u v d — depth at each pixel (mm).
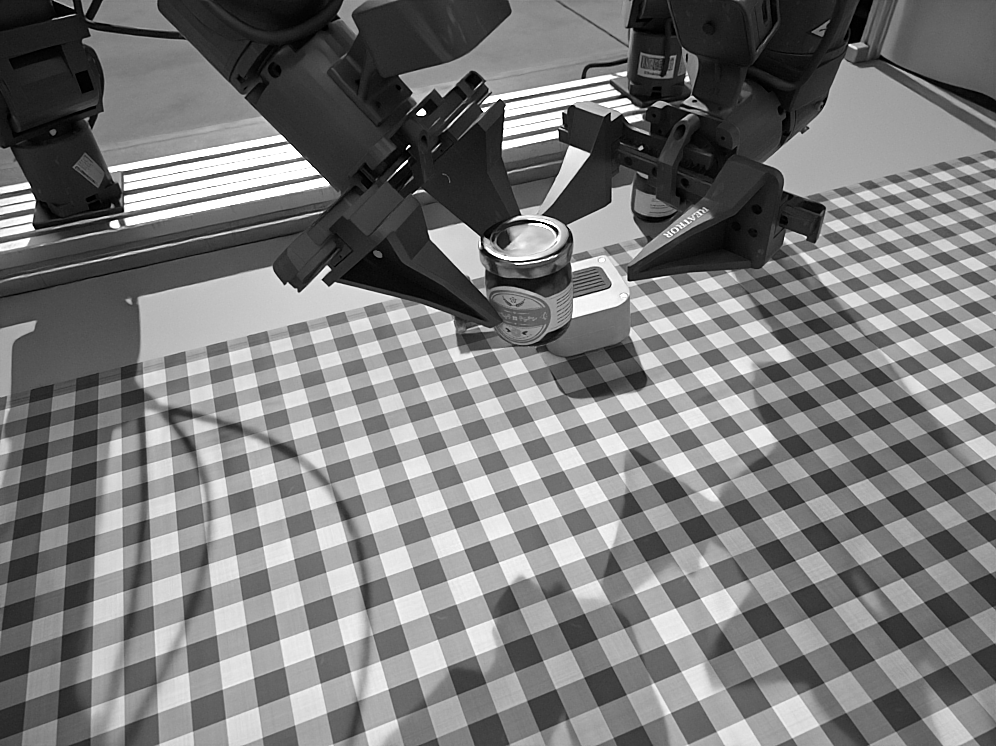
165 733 337
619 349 524
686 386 494
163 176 652
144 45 3212
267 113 322
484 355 523
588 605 378
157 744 334
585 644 363
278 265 298
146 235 601
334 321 556
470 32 262
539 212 394
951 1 812
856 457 445
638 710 339
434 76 2858
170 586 393
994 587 379
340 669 357
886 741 326
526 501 428
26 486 447
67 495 441
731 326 539
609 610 376
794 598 378
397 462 452
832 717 334
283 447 464
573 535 410
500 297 349
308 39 310
